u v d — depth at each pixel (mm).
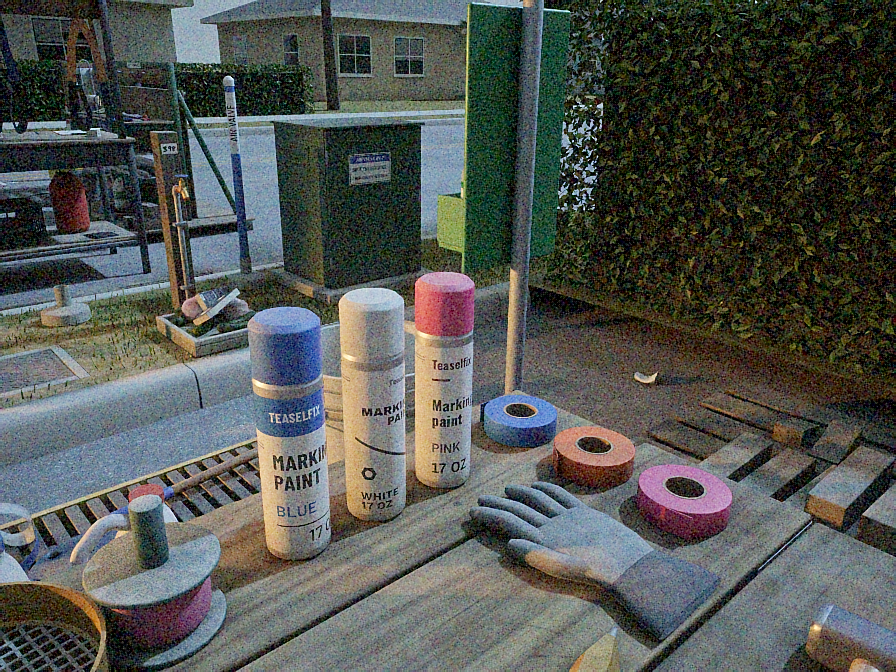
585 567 681
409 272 3992
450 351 778
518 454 923
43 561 1254
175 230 3267
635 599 647
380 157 3650
